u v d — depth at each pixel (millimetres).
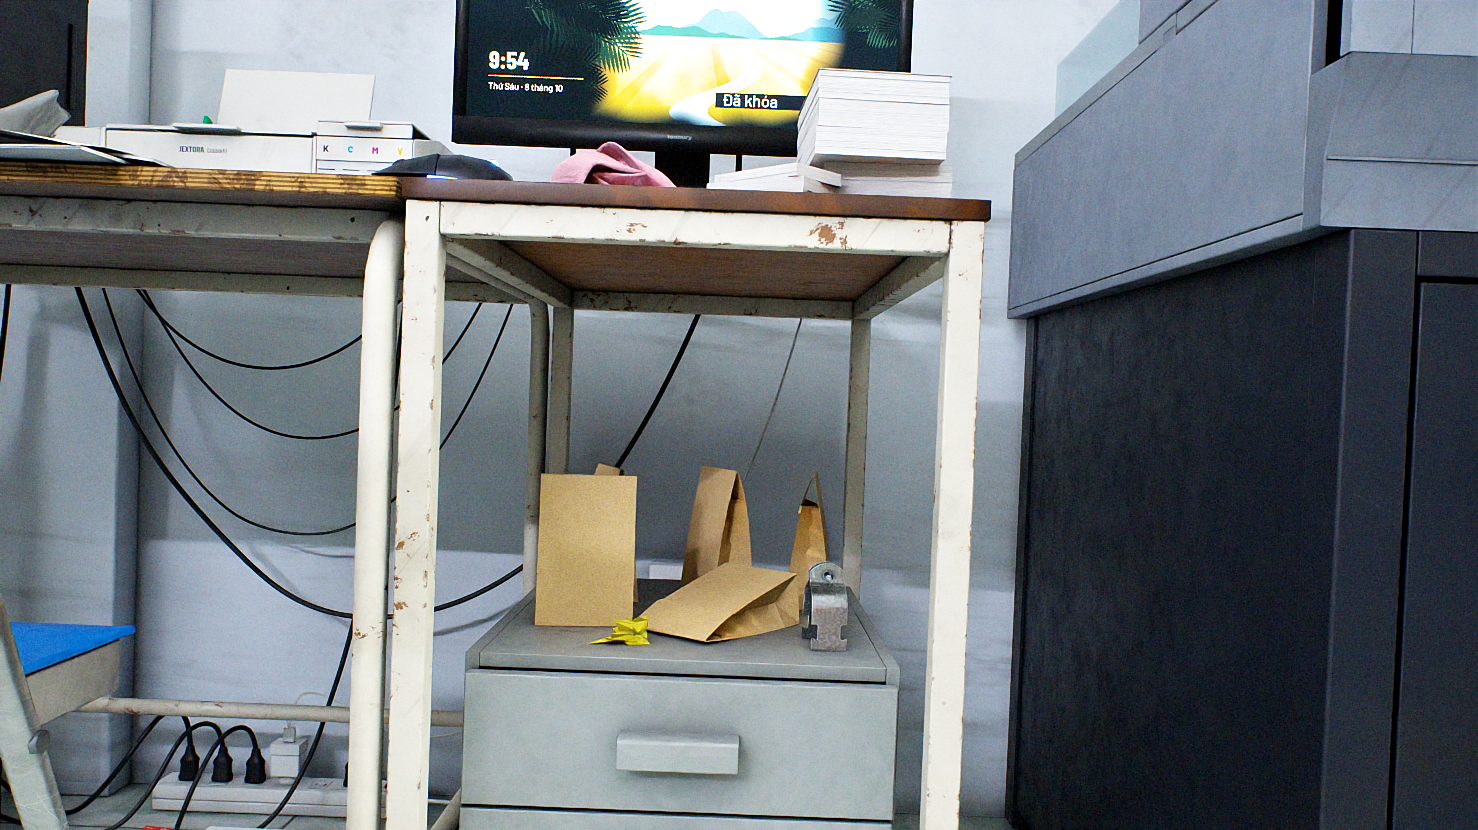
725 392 1610
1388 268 724
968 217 809
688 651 945
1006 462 1612
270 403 1612
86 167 809
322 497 1614
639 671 914
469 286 1428
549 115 1225
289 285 1428
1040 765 1390
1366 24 695
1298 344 792
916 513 1614
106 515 1555
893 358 1609
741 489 1197
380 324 811
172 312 1609
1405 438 726
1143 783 1050
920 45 1599
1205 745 919
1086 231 1212
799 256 1053
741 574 1088
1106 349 1203
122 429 1563
